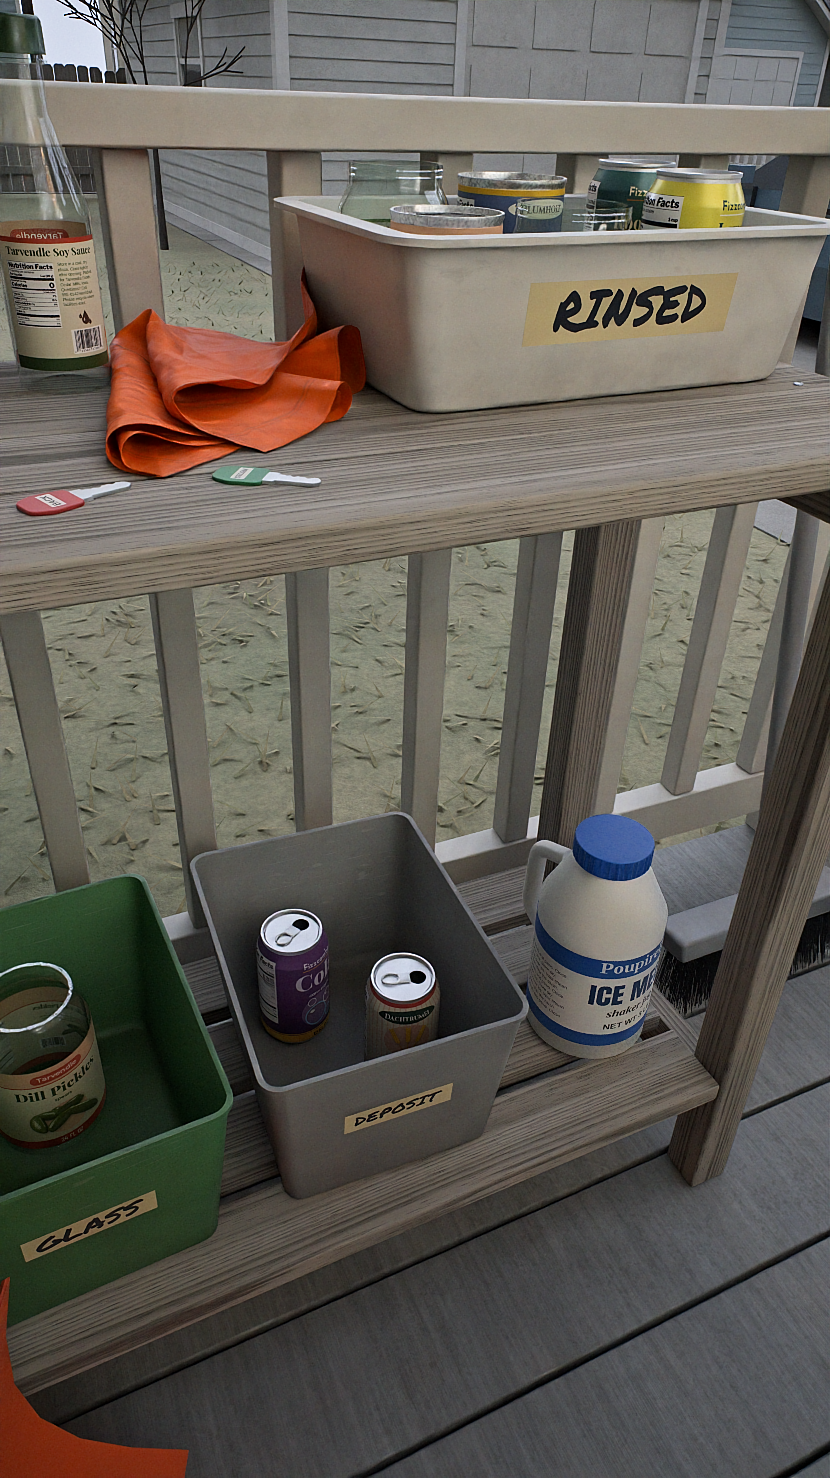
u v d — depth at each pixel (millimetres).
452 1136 842
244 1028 748
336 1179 812
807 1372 870
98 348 615
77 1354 713
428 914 943
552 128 779
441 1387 849
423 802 1128
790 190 952
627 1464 807
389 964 870
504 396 617
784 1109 1093
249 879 943
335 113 709
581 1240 960
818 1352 884
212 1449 806
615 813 1284
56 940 880
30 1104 797
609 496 512
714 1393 853
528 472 523
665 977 1194
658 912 876
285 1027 920
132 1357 861
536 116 769
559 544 1023
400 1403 838
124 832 2278
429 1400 841
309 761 1029
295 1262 773
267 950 884
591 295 601
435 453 545
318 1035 952
